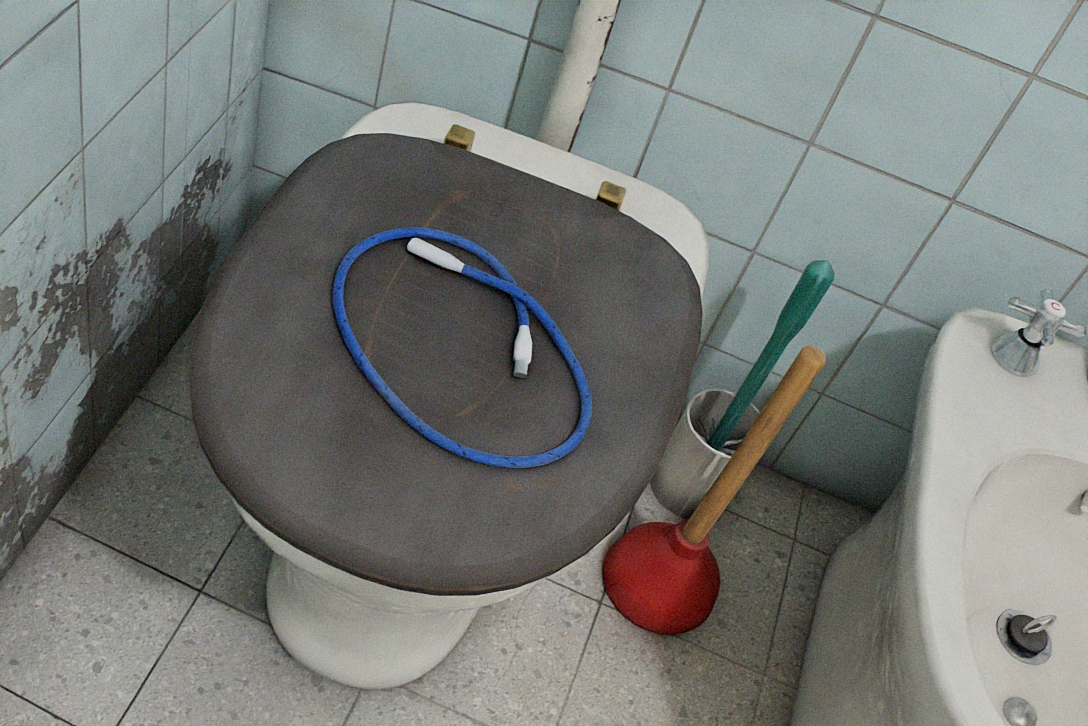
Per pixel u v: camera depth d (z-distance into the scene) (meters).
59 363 1.136
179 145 1.190
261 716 1.141
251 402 0.823
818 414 1.262
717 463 1.217
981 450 0.890
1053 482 0.911
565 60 1.064
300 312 0.878
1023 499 0.930
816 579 1.257
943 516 0.845
